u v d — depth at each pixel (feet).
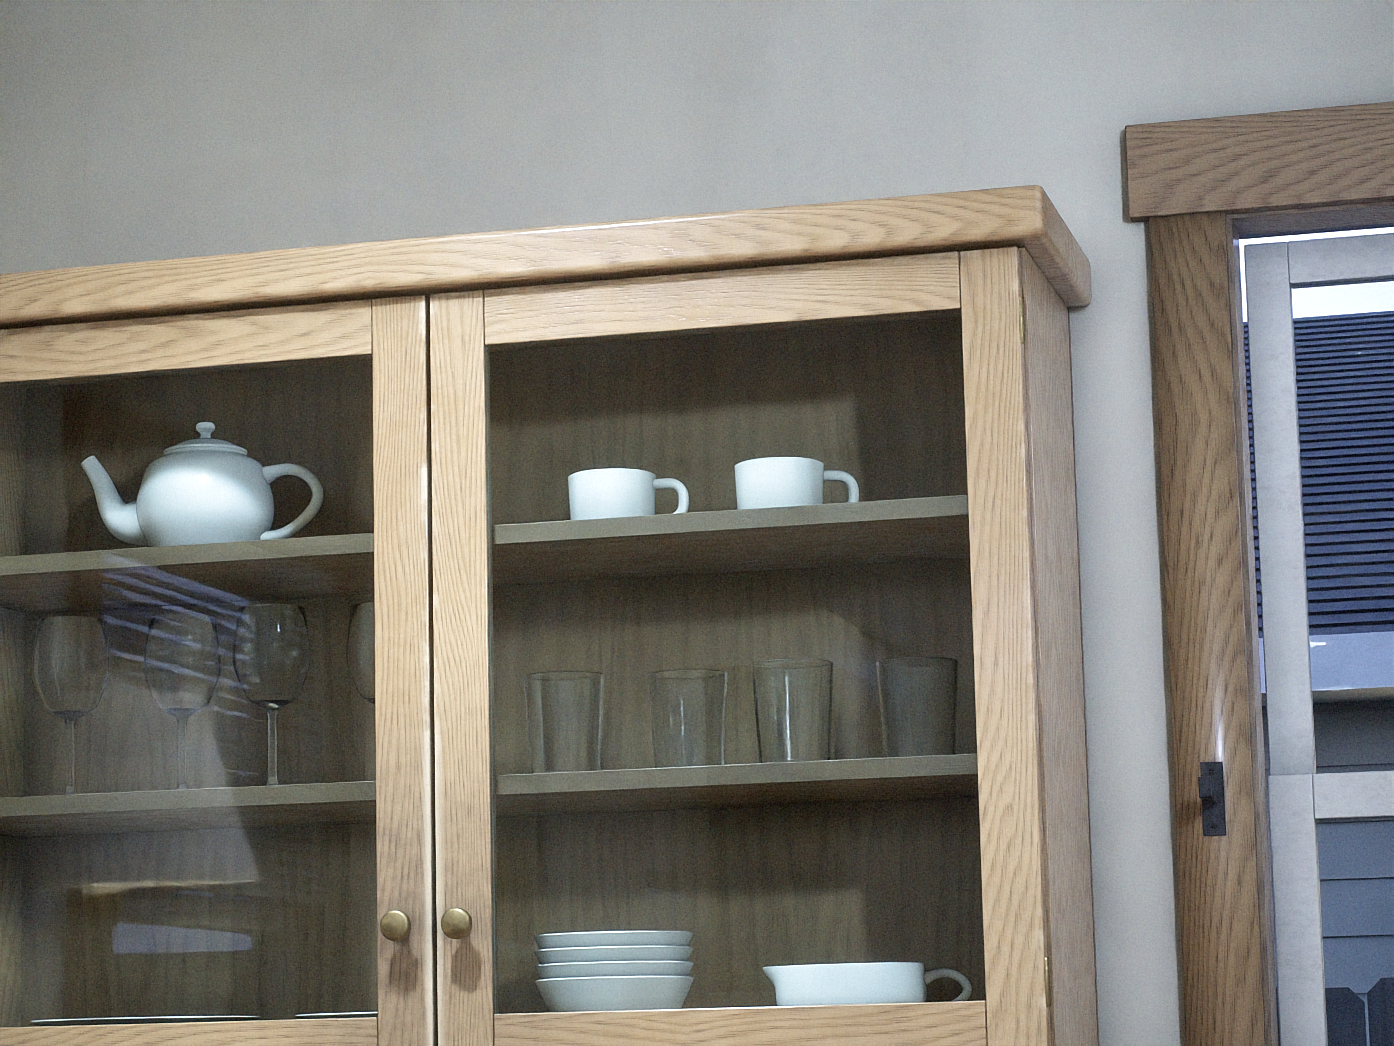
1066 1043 10.236
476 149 11.959
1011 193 10.303
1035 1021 9.989
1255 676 11.069
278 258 10.876
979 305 10.345
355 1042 10.501
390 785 10.594
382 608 10.685
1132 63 11.412
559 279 10.693
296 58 12.183
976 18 11.571
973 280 10.361
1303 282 11.537
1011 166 11.465
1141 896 11.002
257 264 10.891
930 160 11.538
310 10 12.197
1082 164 11.404
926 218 10.359
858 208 10.417
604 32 11.902
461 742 10.556
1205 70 11.346
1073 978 10.460
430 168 11.992
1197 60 11.357
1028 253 10.469
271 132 12.166
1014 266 10.336
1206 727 10.970
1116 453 11.233
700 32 11.813
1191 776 10.959
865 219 10.406
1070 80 11.457
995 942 10.052
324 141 12.109
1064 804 10.499
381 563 10.708
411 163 12.013
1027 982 10.011
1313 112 11.164
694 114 11.775
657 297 10.607
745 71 11.751
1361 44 11.227
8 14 12.499
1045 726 10.214
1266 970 10.869
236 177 12.174
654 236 10.569
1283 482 11.450
